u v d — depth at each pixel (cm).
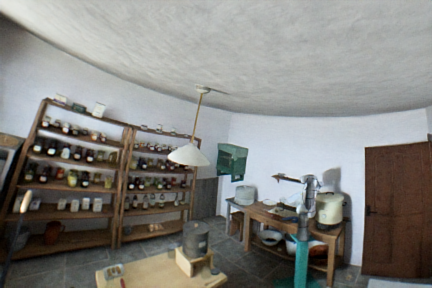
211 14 27.6
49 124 73.4
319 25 29.0
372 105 125.5
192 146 71.8
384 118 221.0
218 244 134.8
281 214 168.1
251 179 249.5
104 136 119.8
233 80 67.7
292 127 277.9
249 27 30.6
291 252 125.7
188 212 177.6
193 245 61.4
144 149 160.8
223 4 25.2
